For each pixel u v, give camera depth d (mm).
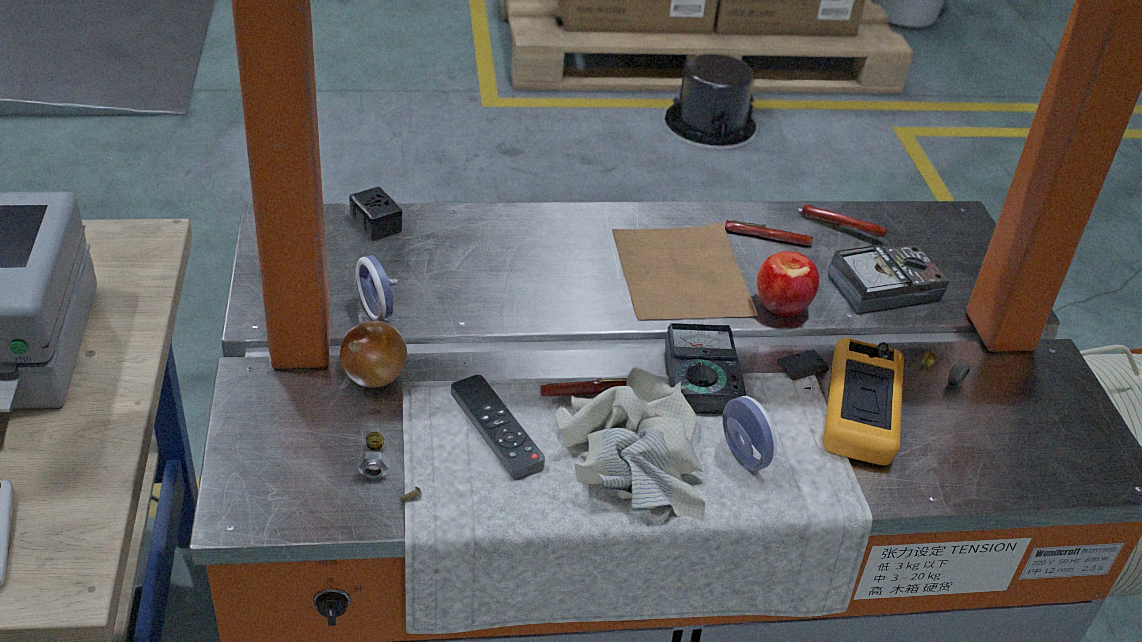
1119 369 1768
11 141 3161
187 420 2427
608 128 3431
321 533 1277
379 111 3411
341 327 1535
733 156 3365
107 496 1408
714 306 1623
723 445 1417
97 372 1567
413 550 1281
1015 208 1508
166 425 1986
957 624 1532
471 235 1708
